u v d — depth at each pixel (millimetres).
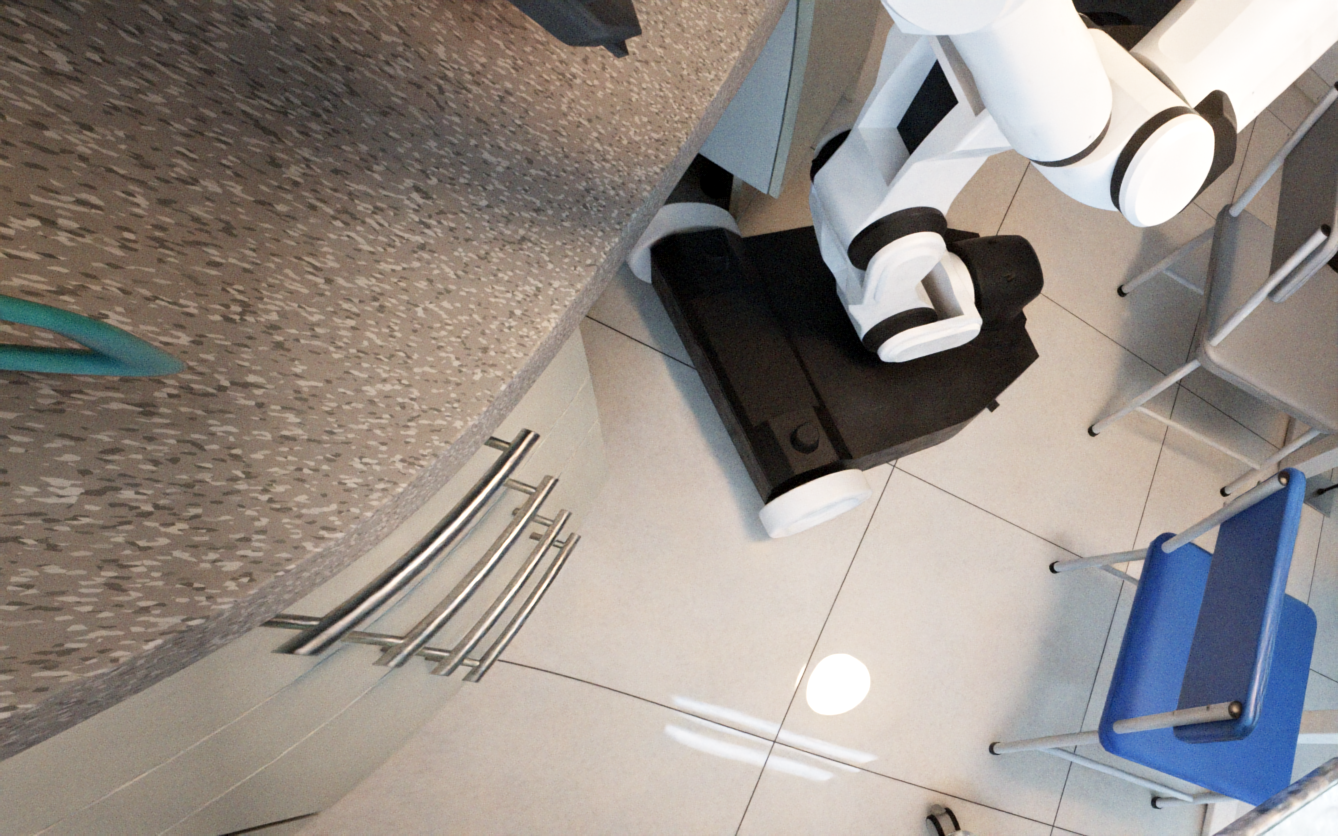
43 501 493
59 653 484
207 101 553
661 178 651
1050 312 1903
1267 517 1078
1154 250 2137
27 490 493
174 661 509
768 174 1368
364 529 528
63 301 513
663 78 670
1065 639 1746
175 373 490
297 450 519
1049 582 1753
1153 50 493
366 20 593
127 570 494
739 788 1337
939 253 1058
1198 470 2069
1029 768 1640
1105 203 510
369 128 575
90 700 498
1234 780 1364
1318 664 2172
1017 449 1776
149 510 500
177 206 535
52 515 493
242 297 531
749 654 1389
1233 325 1479
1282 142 2560
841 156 954
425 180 578
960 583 1636
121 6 555
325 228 552
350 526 518
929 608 1589
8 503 491
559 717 1219
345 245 552
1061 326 1913
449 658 804
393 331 548
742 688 1372
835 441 1353
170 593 495
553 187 609
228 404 517
